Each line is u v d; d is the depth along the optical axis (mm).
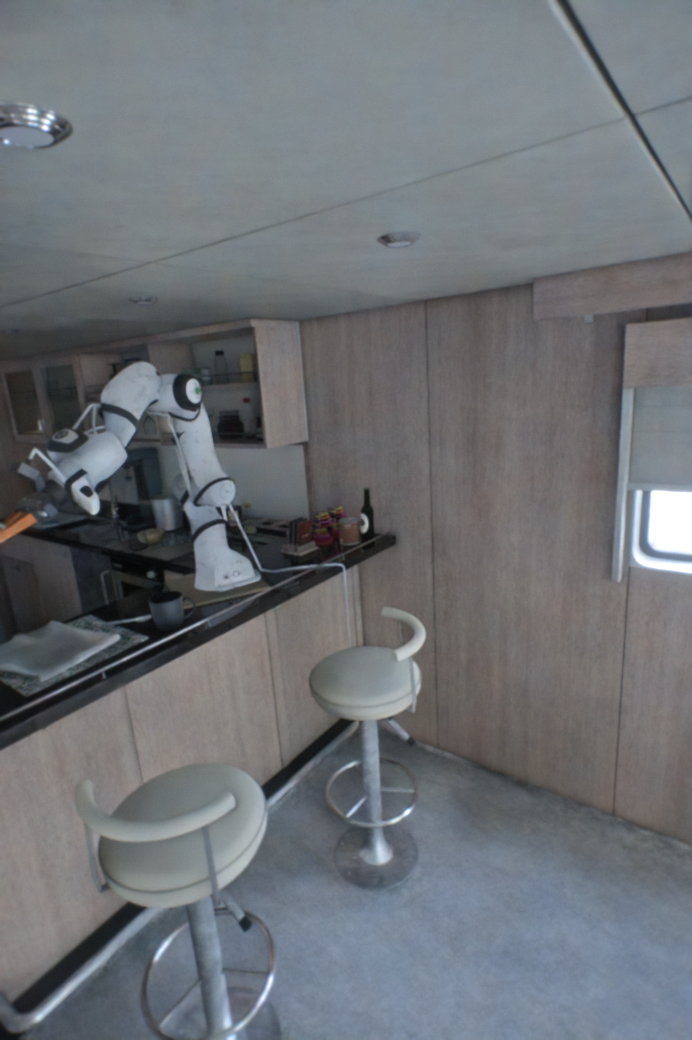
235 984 1585
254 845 1187
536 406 1873
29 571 3404
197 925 1290
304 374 2434
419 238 1091
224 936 1724
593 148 695
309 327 2356
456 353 1995
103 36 414
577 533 1895
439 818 2119
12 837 1393
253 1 387
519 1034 1422
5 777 1364
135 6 384
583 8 420
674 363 1557
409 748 2526
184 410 1659
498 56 475
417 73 493
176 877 1086
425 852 1974
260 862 1980
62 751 1475
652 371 1593
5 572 3639
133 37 417
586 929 1671
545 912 1730
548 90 540
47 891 1481
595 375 1742
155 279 1312
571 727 2085
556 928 1679
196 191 747
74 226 865
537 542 1987
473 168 733
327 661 1857
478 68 492
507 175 769
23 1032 1500
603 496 1816
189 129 569
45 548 3189
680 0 419
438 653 2370
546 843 1977
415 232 1040
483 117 588
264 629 2059
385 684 1691
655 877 1822
